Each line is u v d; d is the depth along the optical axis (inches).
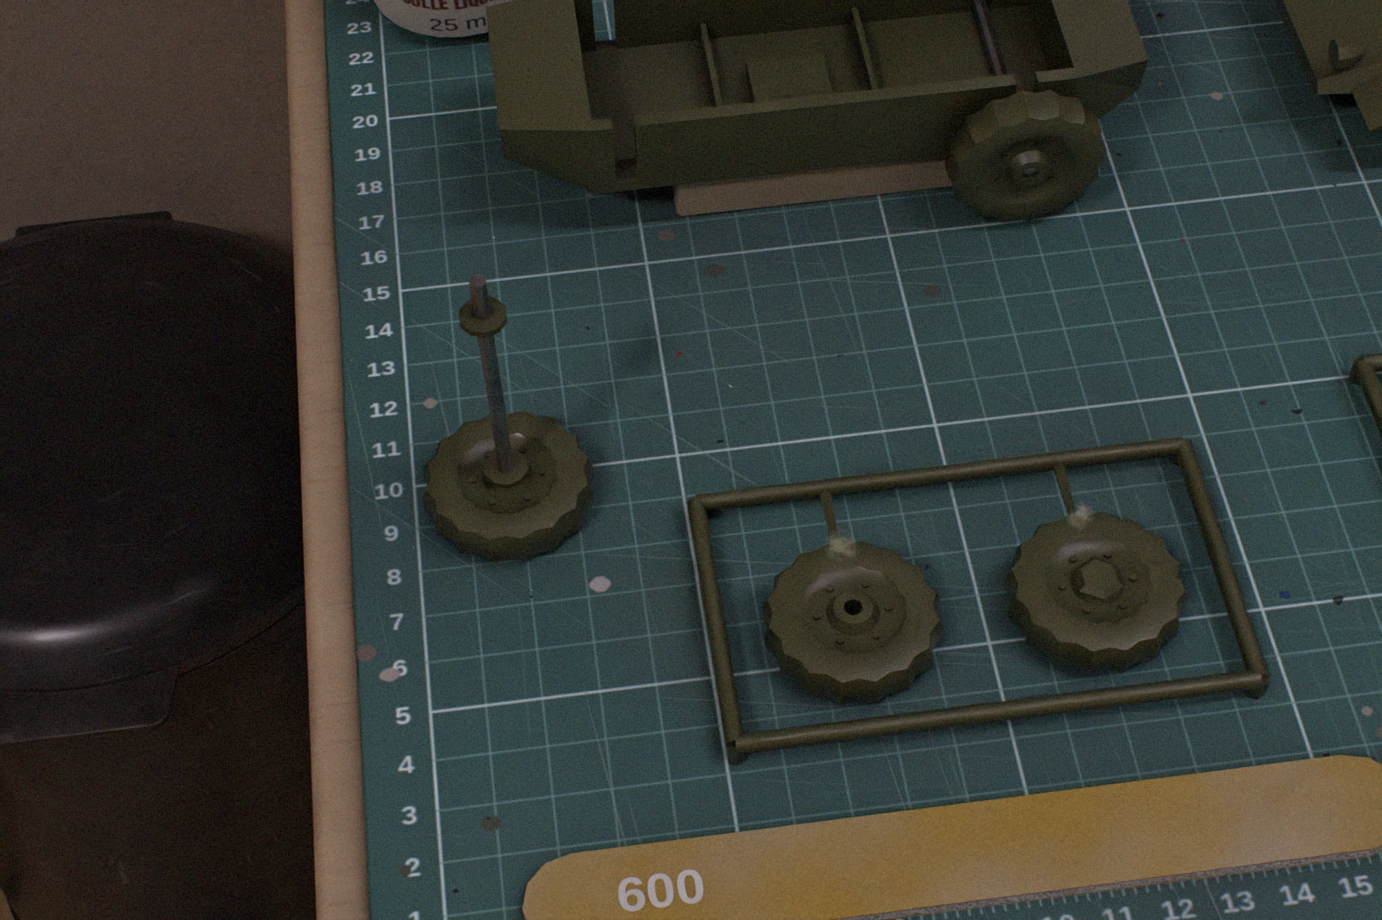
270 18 40.36
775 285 18.12
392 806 15.41
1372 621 16.11
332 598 16.57
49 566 34.94
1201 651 15.99
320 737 15.89
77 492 35.42
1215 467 16.95
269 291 38.40
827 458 17.08
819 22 18.96
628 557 16.59
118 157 42.58
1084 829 15.05
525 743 15.67
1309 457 16.98
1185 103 19.24
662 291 18.12
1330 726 15.61
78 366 36.82
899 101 17.65
